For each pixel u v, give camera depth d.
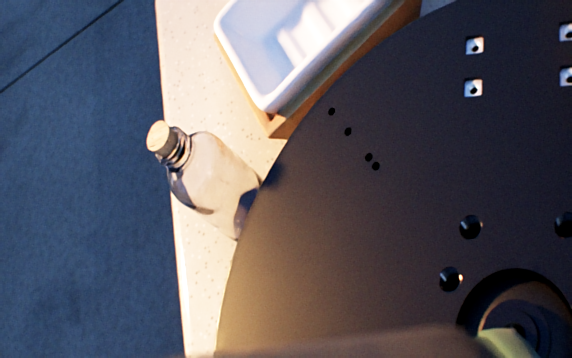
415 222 0.290
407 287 0.282
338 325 0.292
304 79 0.385
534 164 0.272
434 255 0.280
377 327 0.282
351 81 0.336
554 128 0.272
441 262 0.278
